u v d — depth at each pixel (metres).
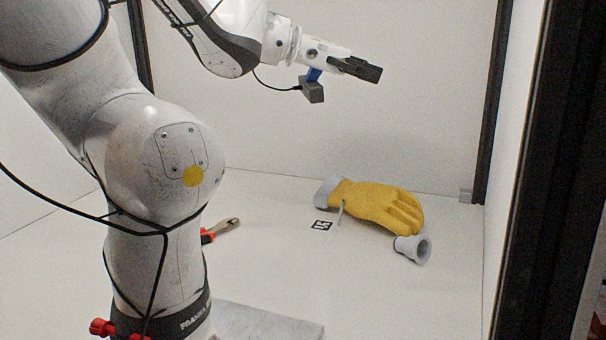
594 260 0.180
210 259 0.894
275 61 0.788
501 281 0.219
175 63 1.307
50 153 1.089
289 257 0.893
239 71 0.665
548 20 0.161
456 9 0.977
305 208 1.093
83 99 0.448
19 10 0.343
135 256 0.472
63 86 0.402
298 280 0.820
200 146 0.399
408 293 0.776
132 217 0.424
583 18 0.154
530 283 0.195
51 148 1.090
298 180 1.257
